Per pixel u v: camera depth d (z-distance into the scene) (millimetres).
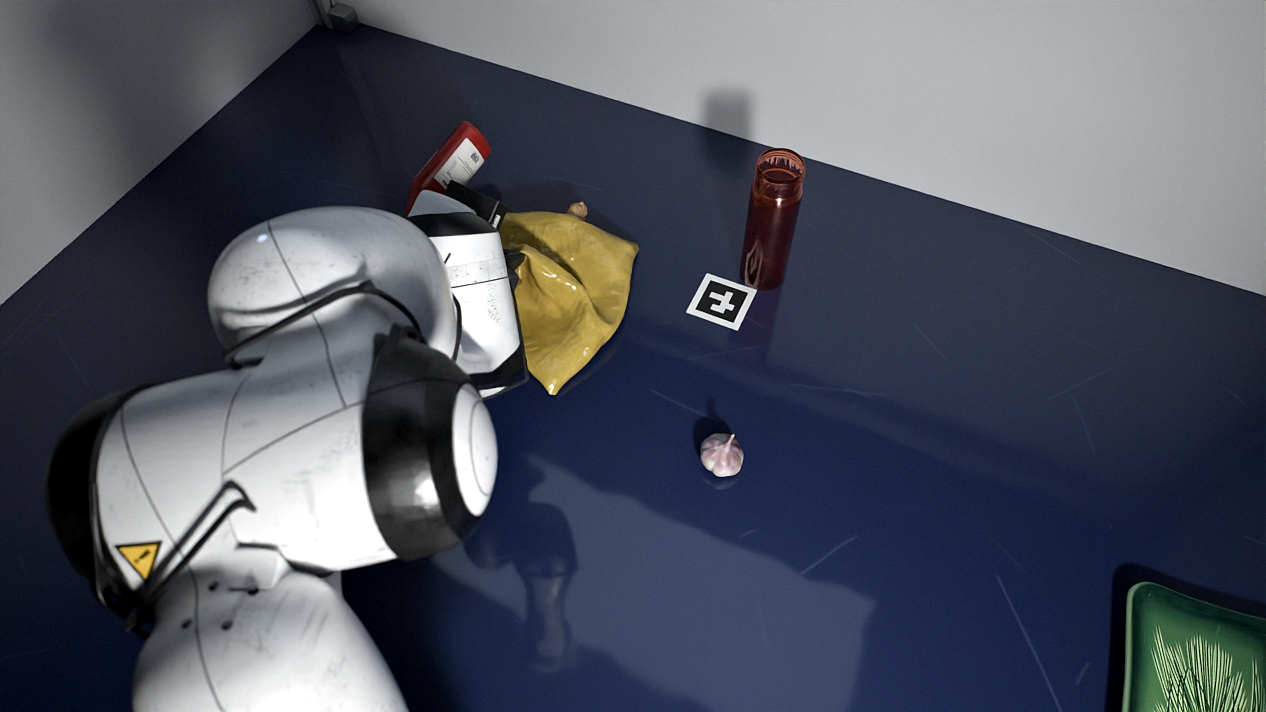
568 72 1449
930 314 1176
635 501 1025
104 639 943
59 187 1238
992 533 992
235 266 420
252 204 1326
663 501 1024
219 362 1154
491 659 922
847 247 1249
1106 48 1011
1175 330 1152
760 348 1149
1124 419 1075
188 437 368
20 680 919
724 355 1144
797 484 1033
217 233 1292
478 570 979
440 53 1535
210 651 332
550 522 1011
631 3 1273
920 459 1049
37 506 1037
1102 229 1215
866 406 1094
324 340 414
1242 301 1178
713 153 1370
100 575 369
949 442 1061
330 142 1404
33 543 1010
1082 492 1019
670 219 1289
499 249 769
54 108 1189
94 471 371
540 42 1422
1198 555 972
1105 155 1122
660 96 1397
